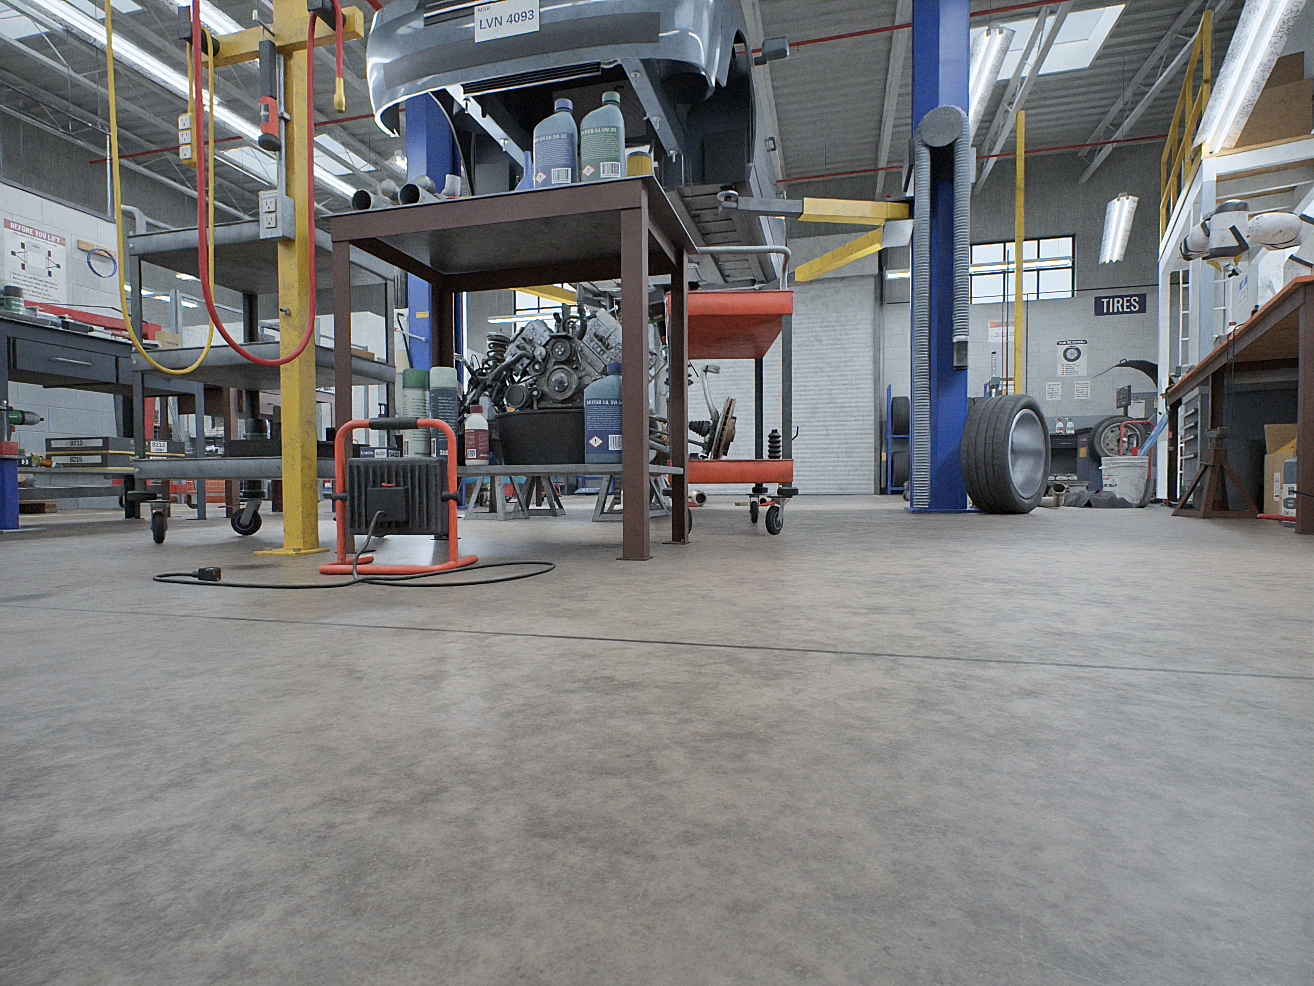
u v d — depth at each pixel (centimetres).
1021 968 23.8
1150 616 86.4
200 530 270.5
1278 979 23.2
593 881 29.2
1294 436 316.9
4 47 784.8
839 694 55.0
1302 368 221.1
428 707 52.3
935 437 414.6
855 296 1136.6
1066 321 1060.1
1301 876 29.3
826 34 774.4
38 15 729.8
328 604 98.4
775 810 35.4
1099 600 98.4
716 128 396.4
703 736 45.9
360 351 219.5
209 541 214.9
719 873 29.7
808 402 1157.5
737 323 238.1
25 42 776.3
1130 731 46.5
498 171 427.1
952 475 412.2
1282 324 276.2
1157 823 33.9
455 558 138.8
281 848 32.0
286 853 31.5
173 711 51.6
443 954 24.7
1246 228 259.4
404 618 87.6
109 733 47.1
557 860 30.8
